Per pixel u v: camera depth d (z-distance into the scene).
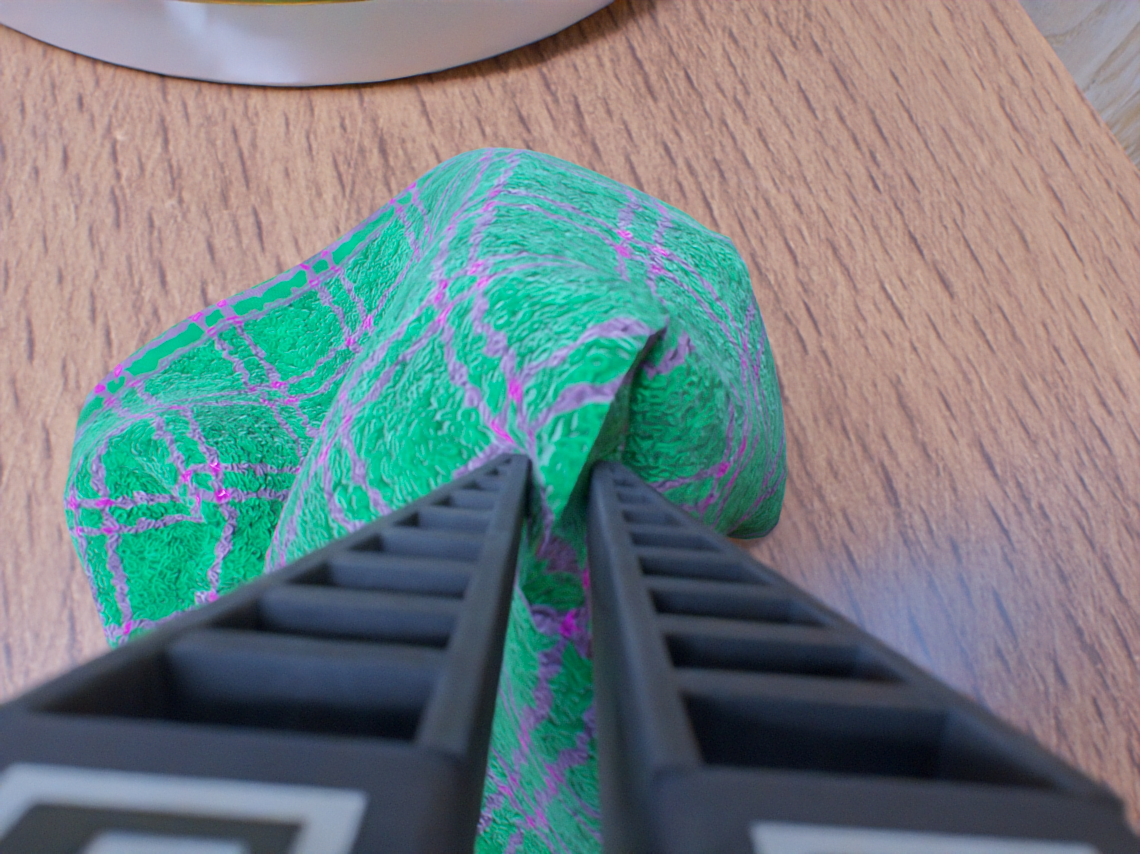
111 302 0.263
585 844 0.136
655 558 0.073
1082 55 0.339
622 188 0.204
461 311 0.133
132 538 0.220
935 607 0.255
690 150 0.310
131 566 0.219
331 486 0.146
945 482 0.271
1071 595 0.262
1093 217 0.320
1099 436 0.284
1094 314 0.303
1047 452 0.280
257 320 0.261
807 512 0.262
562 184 0.180
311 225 0.281
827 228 0.304
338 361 0.253
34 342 0.255
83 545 0.218
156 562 0.222
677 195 0.302
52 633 0.225
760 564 0.073
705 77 0.324
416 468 0.131
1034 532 0.268
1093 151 0.333
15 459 0.241
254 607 0.055
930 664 0.249
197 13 0.256
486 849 0.171
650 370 0.122
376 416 0.141
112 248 0.270
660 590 0.064
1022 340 0.295
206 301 0.266
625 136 0.309
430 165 0.295
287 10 0.256
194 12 0.255
